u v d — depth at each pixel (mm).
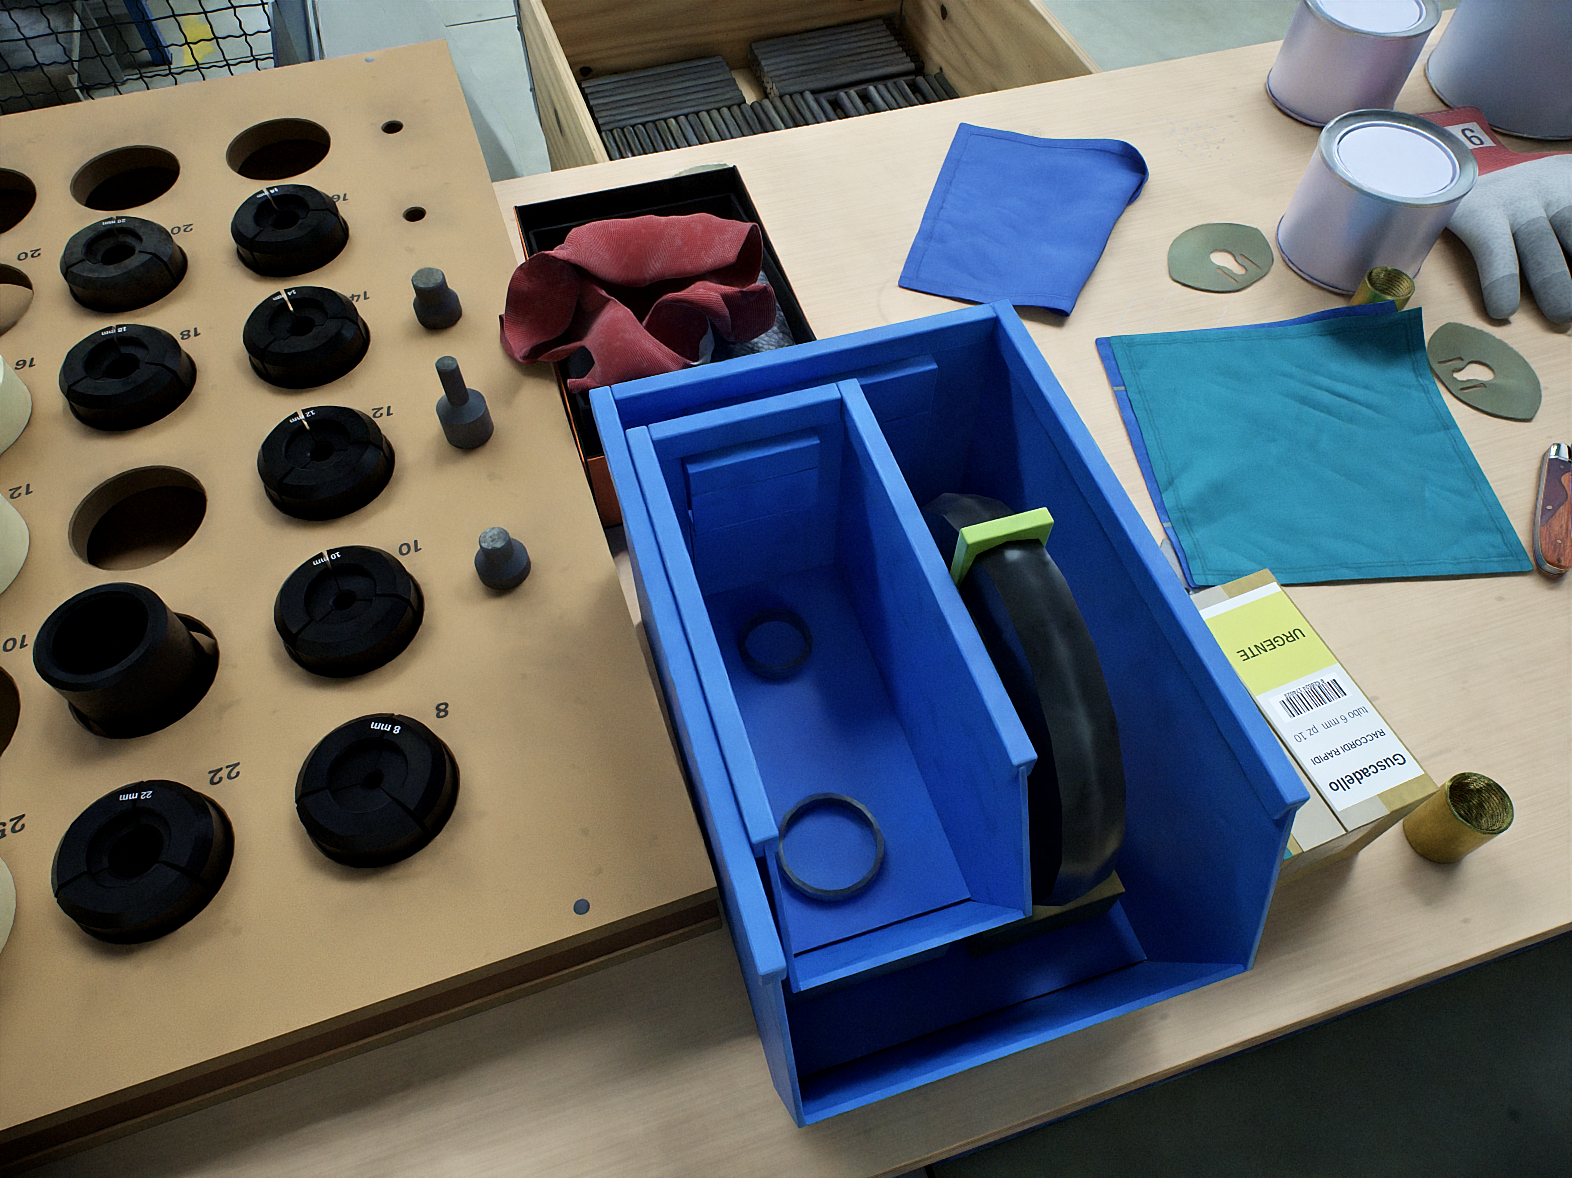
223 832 499
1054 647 393
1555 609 663
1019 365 506
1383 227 760
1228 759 420
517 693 545
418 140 788
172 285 701
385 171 768
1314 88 903
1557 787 599
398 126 803
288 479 589
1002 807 417
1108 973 541
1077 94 946
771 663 558
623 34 2062
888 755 530
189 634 545
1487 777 553
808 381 512
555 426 641
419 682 548
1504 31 877
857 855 502
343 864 497
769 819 372
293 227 701
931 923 460
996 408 551
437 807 499
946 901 491
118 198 824
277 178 840
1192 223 854
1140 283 816
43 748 526
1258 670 539
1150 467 717
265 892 489
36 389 651
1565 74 871
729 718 393
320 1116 501
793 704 545
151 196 826
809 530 562
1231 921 449
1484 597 667
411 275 710
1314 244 799
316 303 667
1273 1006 534
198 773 520
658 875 496
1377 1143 1295
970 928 421
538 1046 519
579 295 658
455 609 572
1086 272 802
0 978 467
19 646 556
